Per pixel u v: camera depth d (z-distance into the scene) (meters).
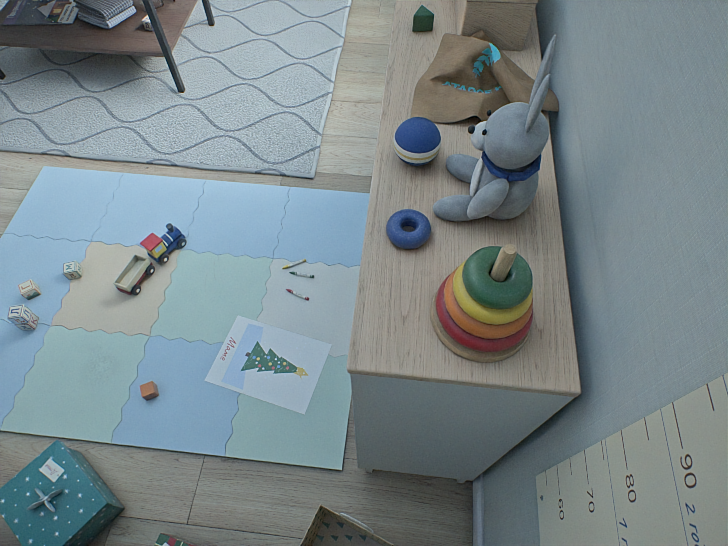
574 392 0.582
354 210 1.655
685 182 0.448
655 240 0.491
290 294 1.489
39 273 1.528
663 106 0.499
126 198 1.682
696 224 0.426
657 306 0.476
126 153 1.789
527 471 0.833
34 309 1.463
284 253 1.566
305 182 1.732
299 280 1.514
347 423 1.291
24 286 1.458
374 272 0.666
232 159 1.773
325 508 1.024
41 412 1.306
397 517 1.185
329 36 2.150
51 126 1.863
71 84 1.994
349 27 2.203
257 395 1.328
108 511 1.136
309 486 1.221
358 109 1.926
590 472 0.572
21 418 1.297
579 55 0.766
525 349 0.608
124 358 1.384
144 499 1.206
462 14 0.878
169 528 1.173
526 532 0.808
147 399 1.316
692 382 0.411
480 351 0.583
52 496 1.099
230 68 2.045
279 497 1.208
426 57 0.904
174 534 1.167
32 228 1.617
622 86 0.600
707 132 0.422
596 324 0.611
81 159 1.790
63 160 1.787
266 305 1.470
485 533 1.092
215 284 1.507
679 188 0.457
